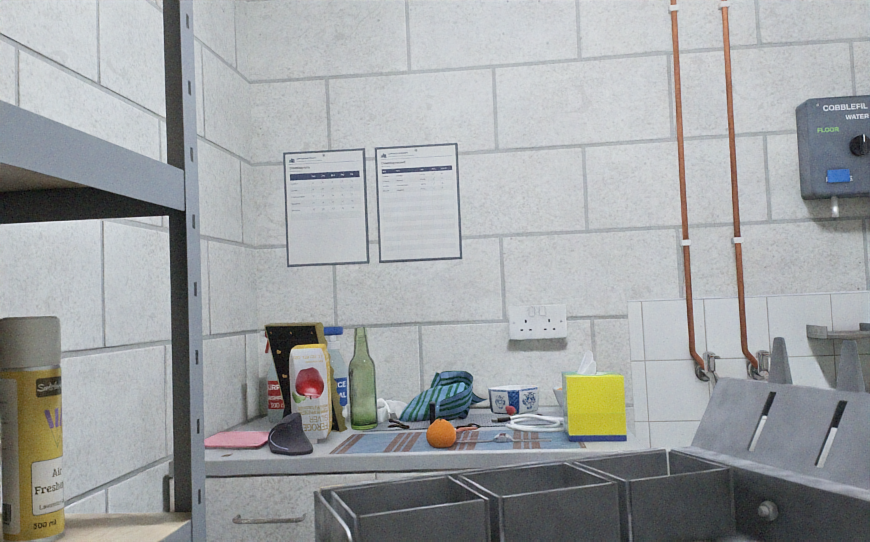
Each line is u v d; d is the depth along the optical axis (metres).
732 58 2.010
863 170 1.882
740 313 1.955
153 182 0.793
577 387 1.518
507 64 2.066
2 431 0.778
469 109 2.066
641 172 2.016
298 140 2.106
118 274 1.380
